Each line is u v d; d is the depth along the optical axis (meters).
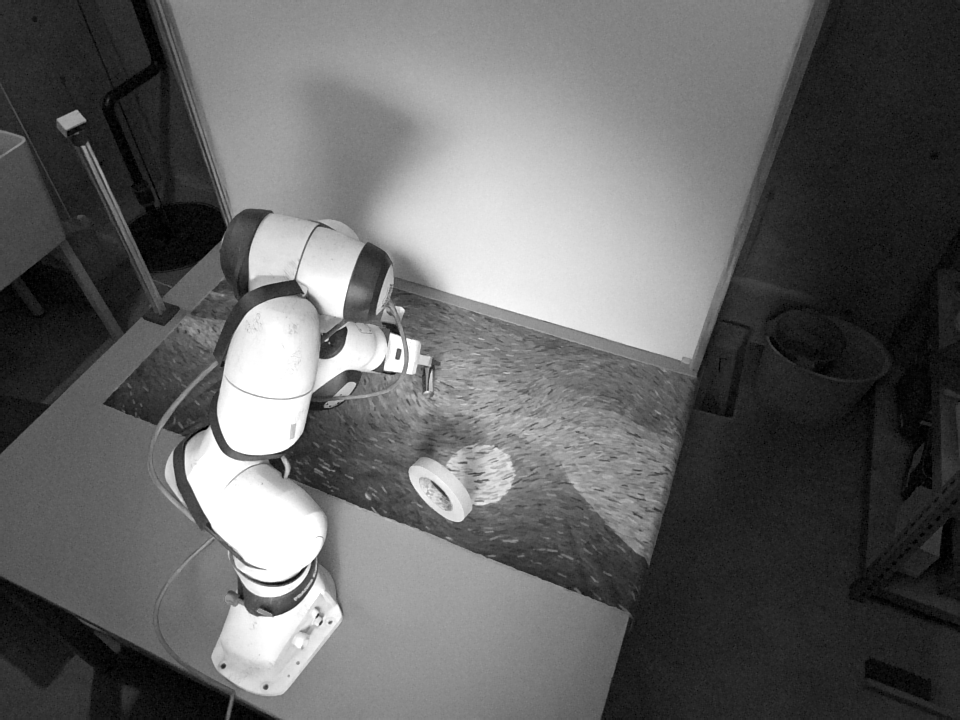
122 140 2.691
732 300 2.504
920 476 1.955
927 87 1.798
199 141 1.655
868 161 1.984
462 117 1.337
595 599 1.194
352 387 1.244
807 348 2.341
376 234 1.661
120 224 1.453
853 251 2.191
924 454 1.980
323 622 1.163
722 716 1.758
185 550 1.261
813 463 2.249
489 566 1.236
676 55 1.099
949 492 1.536
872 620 1.914
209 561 1.247
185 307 1.676
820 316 2.286
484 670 1.120
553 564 1.237
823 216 2.150
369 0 1.245
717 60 1.080
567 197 1.368
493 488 1.339
